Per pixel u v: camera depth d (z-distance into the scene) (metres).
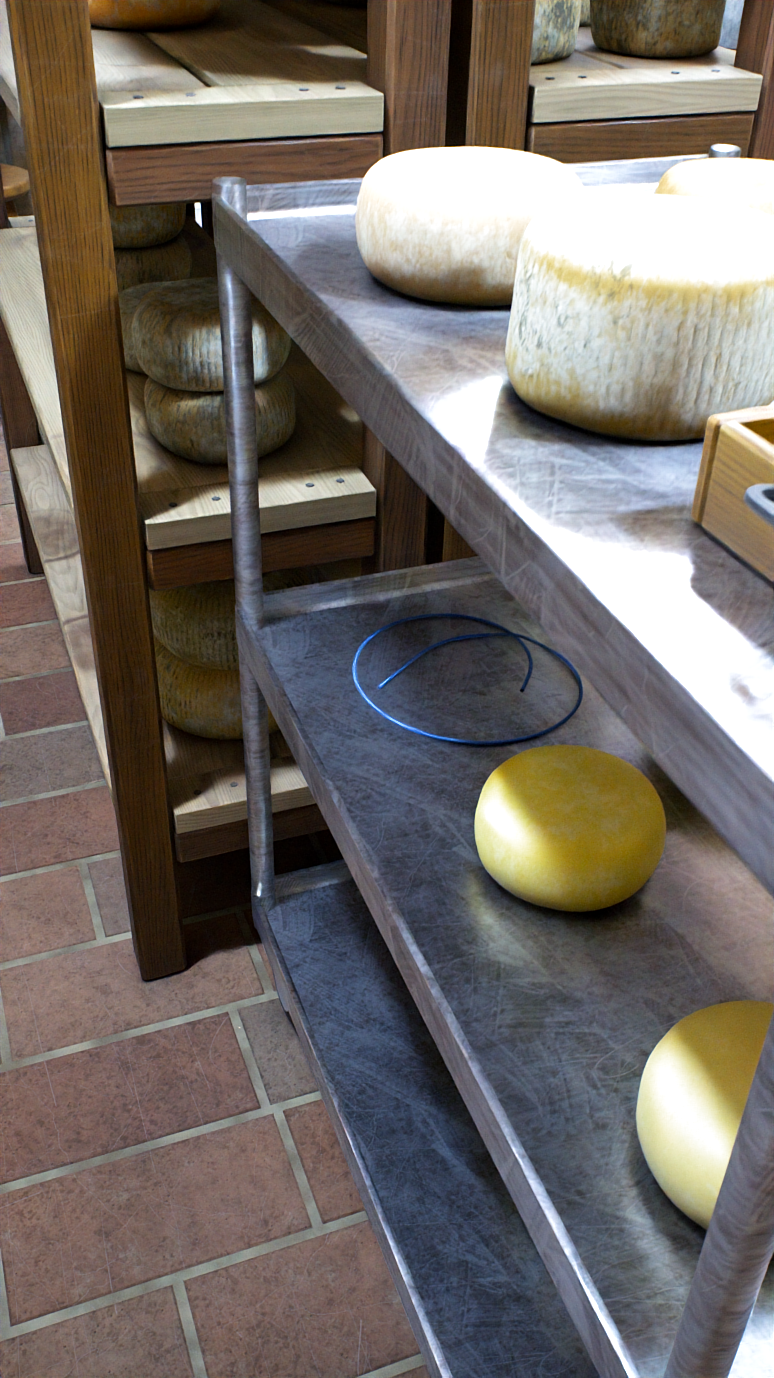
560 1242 0.631
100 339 1.010
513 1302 0.985
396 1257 0.990
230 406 0.998
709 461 0.539
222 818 1.335
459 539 1.245
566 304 0.603
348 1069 1.161
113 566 1.126
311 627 1.127
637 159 1.026
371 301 0.792
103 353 1.017
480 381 0.688
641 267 0.580
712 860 0.892
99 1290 1.141
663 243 0.607
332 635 1.117
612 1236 0.657
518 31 0.991
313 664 1.080
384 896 0.824
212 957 1.469
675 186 0.825
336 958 1.271
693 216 0.647
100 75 1.017
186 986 1.432
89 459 1.062
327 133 0.981
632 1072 0.742
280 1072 1.340
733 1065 0.673
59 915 1.518
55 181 0.933
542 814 0.837
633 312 0.586
